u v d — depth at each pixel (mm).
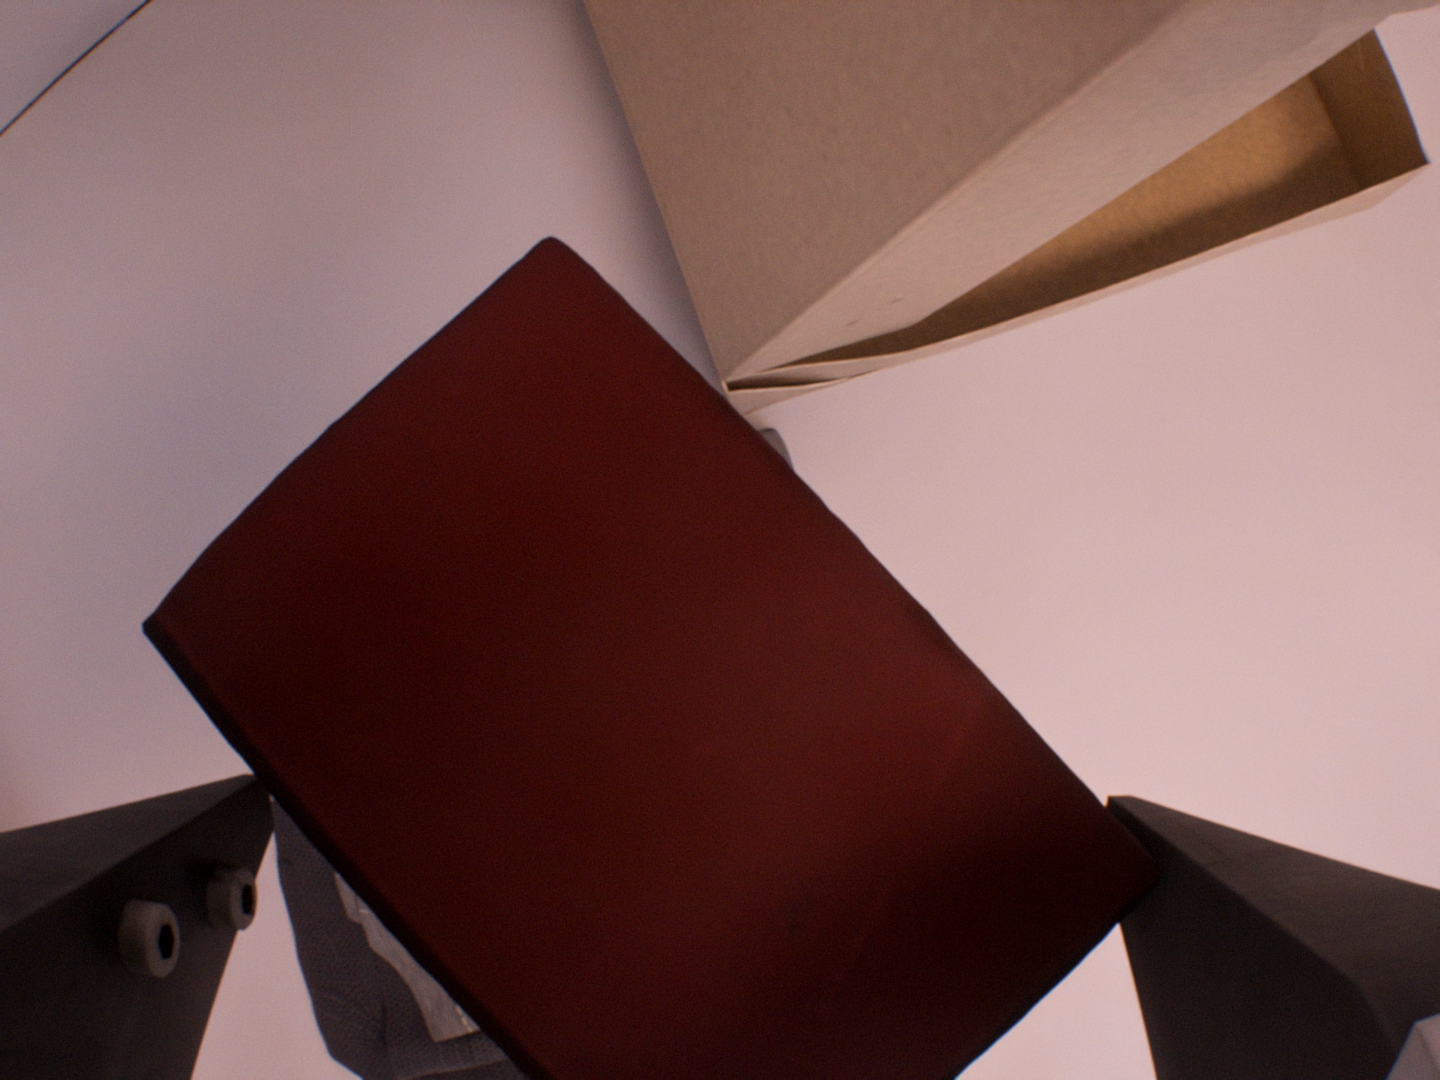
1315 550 316
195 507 347
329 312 345
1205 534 319
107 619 349
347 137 348
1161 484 321
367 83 348
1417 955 62
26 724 351
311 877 329
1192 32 137
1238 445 319
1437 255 315
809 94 214
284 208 349
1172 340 322
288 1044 337
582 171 340
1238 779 315
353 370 344
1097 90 152
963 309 327
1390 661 312
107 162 356
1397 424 314
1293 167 320
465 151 344
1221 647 317
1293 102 320
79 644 349
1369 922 70
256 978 339
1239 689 316
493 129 343
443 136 345
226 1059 339
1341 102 307
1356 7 133
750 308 259
